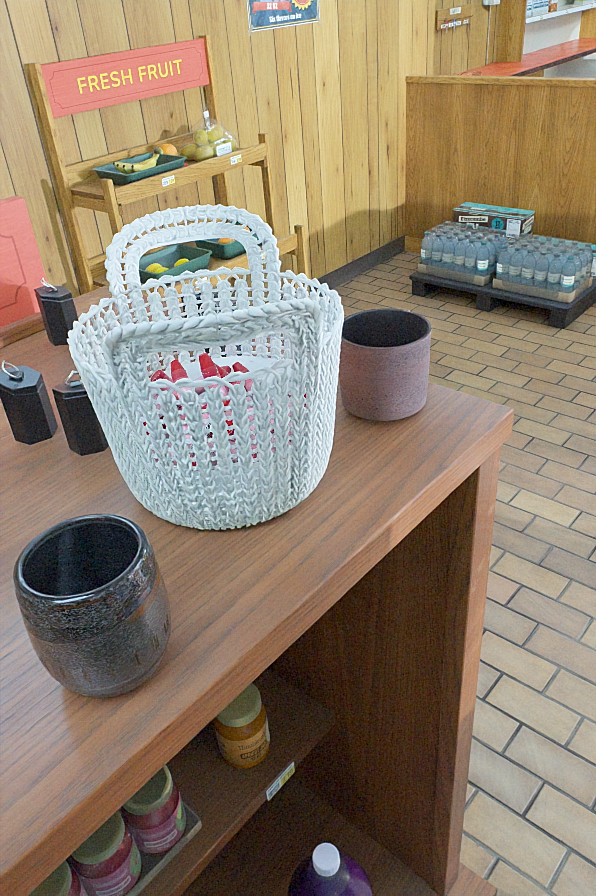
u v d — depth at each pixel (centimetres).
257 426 46.8
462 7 402.1
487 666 180.5
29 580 40.1
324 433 52.4
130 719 40.4
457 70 421.2
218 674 42.6
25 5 229.3
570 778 154.7
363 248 407.5
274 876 114.1
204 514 51.5
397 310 65.0
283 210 348.5
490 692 174.1
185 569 50.3
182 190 299.2
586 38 517.6
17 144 241.5
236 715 94.1
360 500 55.2
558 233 371.8
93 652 37.8
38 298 81.1
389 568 80.8
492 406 65.0
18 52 232.3
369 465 58.9
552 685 174.4
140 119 273.7
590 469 244.2
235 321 39.9
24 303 86.1
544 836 145.1
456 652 78.9
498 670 179.2
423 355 60.8
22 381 63.5
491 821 148.4
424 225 422.5
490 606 196.9
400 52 376.8
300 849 117.2
